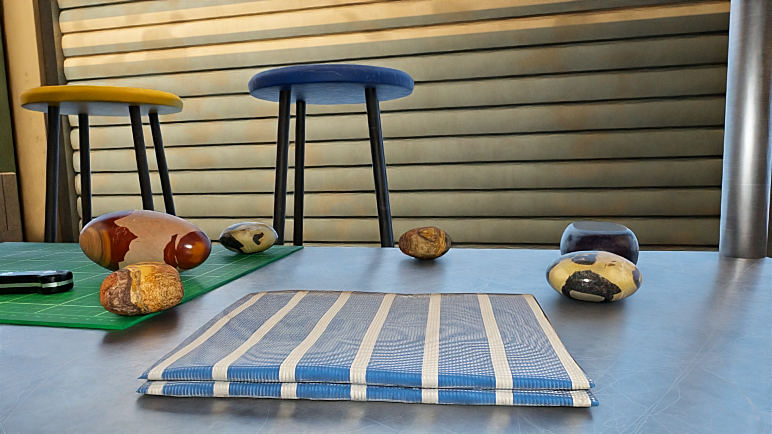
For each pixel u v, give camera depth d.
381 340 0.240
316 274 0.458
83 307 0.359
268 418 0.200
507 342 0.237
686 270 0.435
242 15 1.775
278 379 0.211
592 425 0.188
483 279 0.422
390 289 0.397
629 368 0.238
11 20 1.914
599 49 1.523
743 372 0.230
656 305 0.336
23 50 1.917
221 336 0.262
